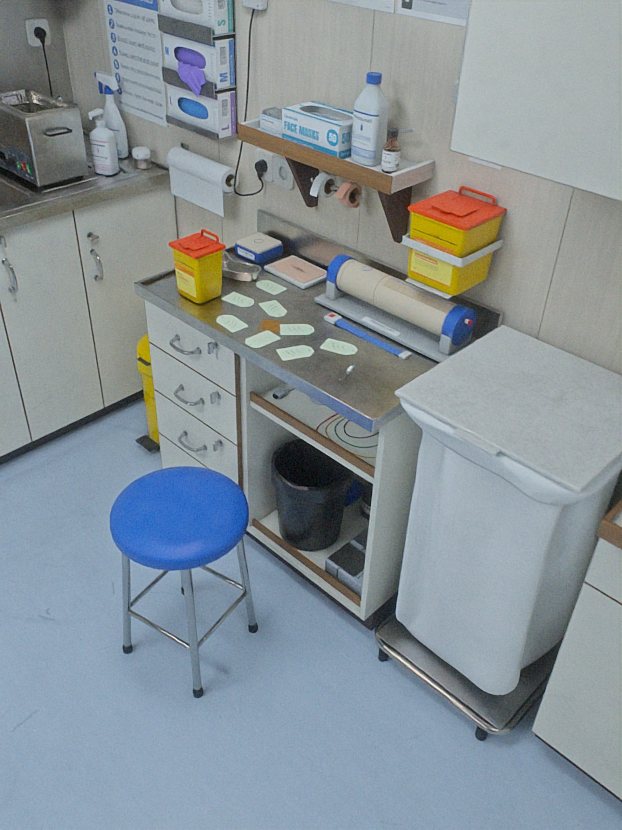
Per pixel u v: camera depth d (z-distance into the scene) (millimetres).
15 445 2724
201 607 2302
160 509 1887
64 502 2644
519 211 1815
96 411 3005
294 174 2159
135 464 2813
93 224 2558
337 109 2023
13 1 2650
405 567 1984
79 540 2505
